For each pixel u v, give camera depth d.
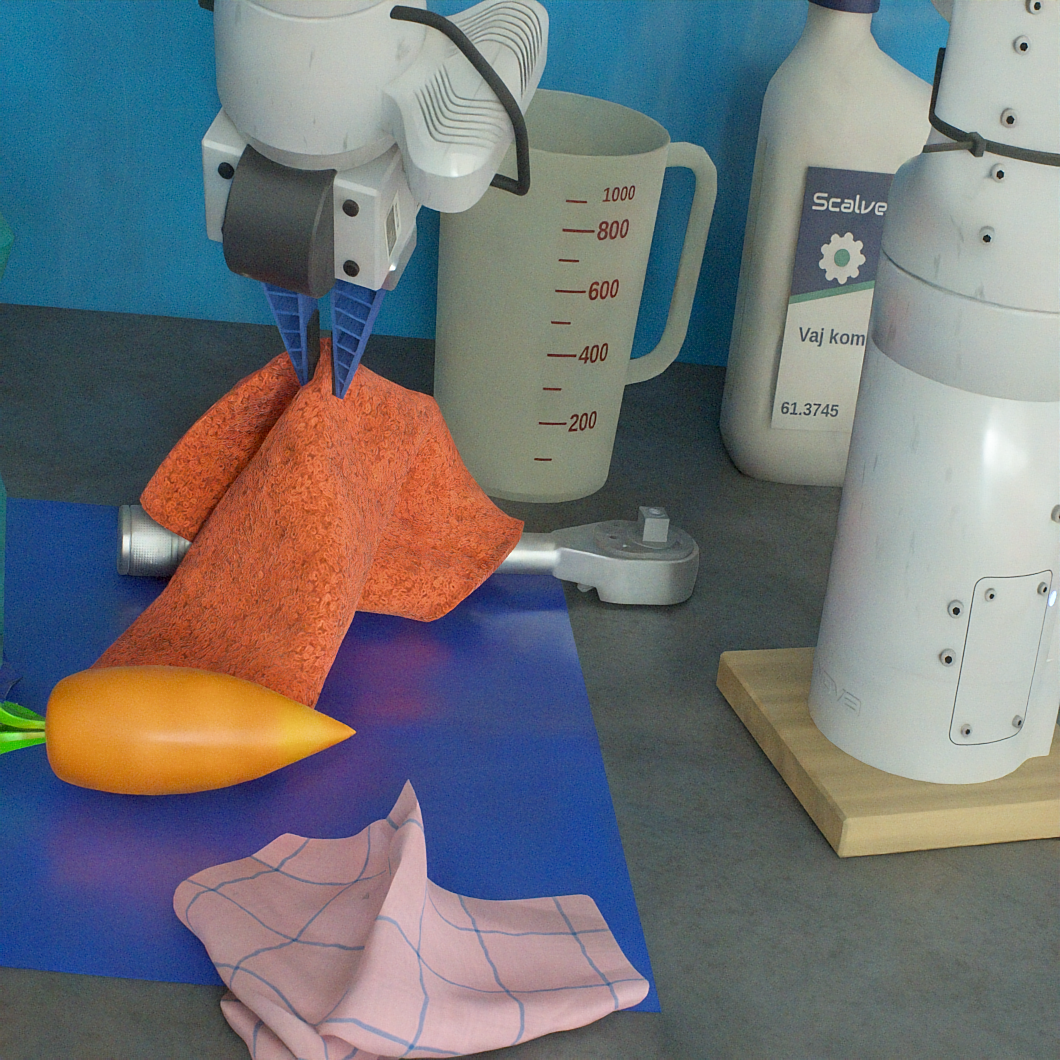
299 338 0.910
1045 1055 0.760
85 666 0.907
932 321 0.827
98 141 1.219
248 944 0.734
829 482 1.164
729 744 0.922
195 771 0.812
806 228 1.108
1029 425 0.830
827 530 1.117
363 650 0.949
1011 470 0.835
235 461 0.971
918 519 0.849
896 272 0.839
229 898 0.764
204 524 0.943
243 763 0.815
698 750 0.914
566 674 0.954
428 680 0.934
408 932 0.726
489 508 1.018
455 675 0.941
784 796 0.891
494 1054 0.727
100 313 1.247
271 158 0.804
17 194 1.225
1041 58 0.779
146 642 0.913
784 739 0.899
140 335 1.226
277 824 0.826
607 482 1.134
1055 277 0.810
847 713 0.889
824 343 1.132
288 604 0.888
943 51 0.842
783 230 1.112
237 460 0.971
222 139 0.813
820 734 0.903
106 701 0.809
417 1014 0.704
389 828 0.765
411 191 0.777
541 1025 0.729
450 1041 0.709
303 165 0.801
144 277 1.249
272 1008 0.698
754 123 1.250
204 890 0.765
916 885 0.846
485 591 1.011
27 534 1.001
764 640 1.006
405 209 0.839
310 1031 0.696
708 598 1.035
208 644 0.901
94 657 0.914
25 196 1.226
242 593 0.905
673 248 1.272
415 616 0.971
